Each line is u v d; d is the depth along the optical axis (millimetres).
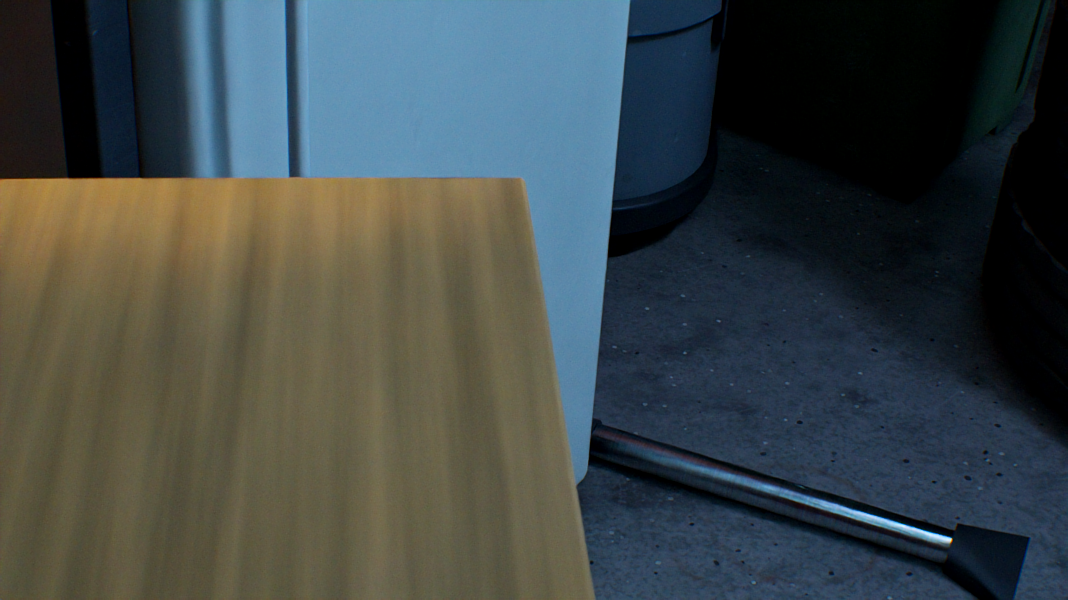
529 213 524
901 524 1539
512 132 1208
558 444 428
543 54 1206
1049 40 1735
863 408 1744
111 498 401
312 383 444
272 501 404
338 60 997
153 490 405
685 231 2020
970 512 1612
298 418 431
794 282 1939
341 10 981
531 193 1266
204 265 488
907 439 1704
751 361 1804
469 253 501
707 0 1804
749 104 2168
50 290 474
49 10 930
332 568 386
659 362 1794
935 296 1930
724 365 1796
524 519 404
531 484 415
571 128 1284
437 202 525
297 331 463
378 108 1051
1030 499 1632
